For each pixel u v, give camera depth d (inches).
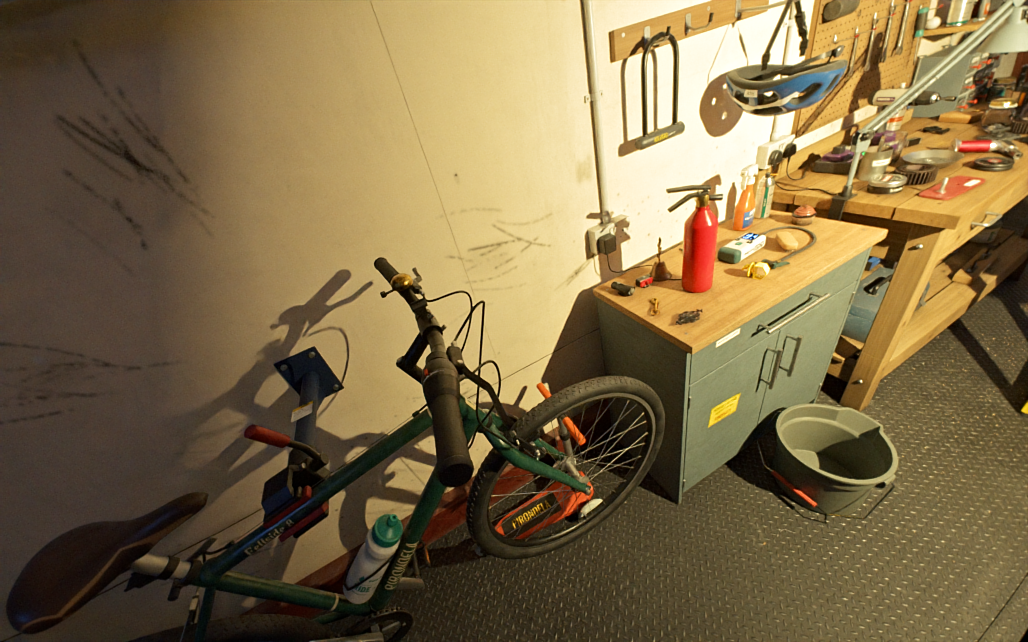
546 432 59.51
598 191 43.22
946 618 35.53
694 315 36.49
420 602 50.20
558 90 35.98
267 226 30.50
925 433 50.80
